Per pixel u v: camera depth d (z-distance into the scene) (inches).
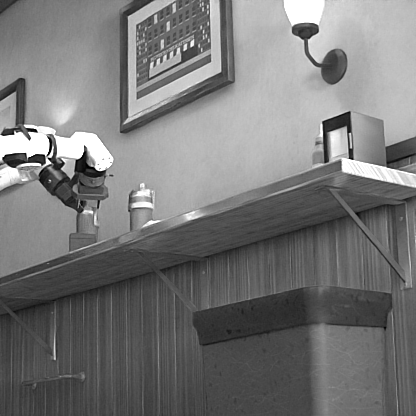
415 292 105.42
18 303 163.16
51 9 175.82
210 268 132.31
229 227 117.49
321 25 121.89
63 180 148.99
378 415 100.91
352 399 99.21
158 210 142.99
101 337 150.04
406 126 109.36
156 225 119.83
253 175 128.08
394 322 107.08
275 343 102.63
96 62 161.48
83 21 166.52
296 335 100.41
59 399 157.01
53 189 148.77
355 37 117.14
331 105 118.81
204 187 135.53
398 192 104.79
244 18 133.61
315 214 112.67
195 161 137.81
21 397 166.34
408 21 111.01
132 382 142.49
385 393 106.69
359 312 101.16
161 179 143.40
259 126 128.41
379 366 102.08
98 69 160.71
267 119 127.39
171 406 134.88
